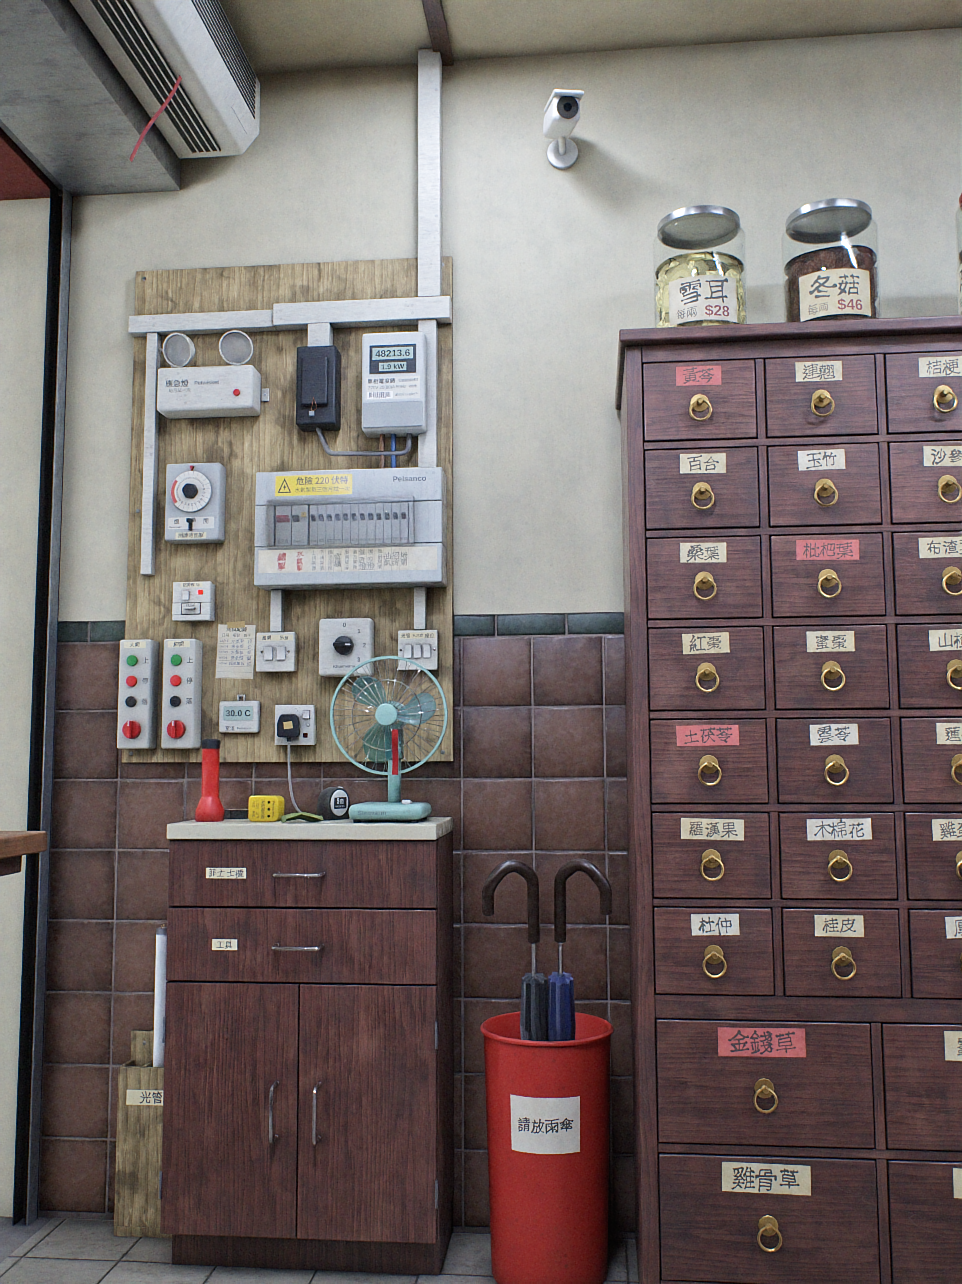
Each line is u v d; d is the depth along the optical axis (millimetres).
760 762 1974
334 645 2386
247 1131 2146
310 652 2469
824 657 1982
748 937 1946
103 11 2067
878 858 1938
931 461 1998
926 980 1910
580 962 2361
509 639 2447
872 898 1933
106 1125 2426
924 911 1921
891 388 2019
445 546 2437
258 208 2609
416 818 2210
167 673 2440
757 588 2006
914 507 1993
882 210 2462
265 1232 2124
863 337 2036
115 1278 2136
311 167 2606
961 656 1959
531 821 2402
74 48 2102
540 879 2387
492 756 2424
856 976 1922
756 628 1999
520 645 2443
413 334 2447
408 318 2486
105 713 2521
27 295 2645
